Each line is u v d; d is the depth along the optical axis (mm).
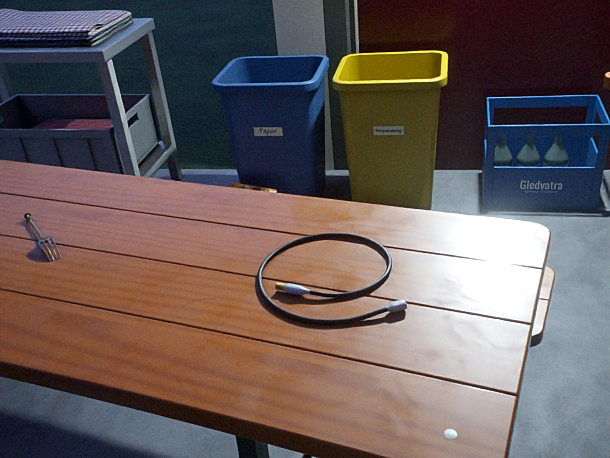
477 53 2660
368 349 801
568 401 1734
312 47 2758
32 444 1756
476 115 2788
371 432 691
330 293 891
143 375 794
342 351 801
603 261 2251
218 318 877
